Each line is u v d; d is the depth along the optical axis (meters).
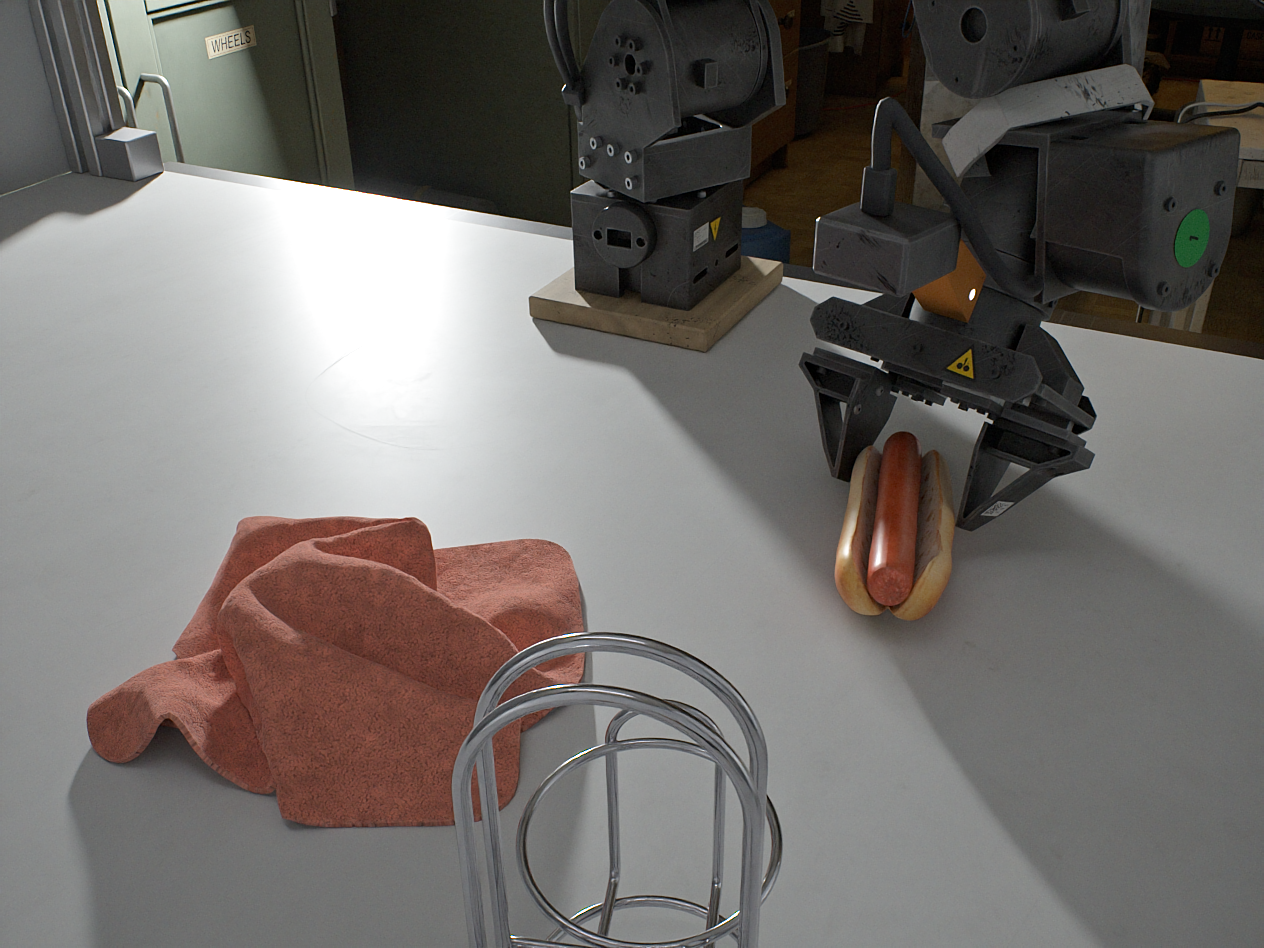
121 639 0.523
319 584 0.490
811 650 0.510
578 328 0.794
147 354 0.770
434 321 0.807
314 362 0.756
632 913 0.397
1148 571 0.555
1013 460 0.535
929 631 0.520
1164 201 0.477
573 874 0.411
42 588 0.556
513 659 0.253
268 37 1.653
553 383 0.726
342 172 1.834
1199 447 0.650
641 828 0.428
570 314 0.792
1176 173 0.476
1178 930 0.388
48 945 0.390
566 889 0.406
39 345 0.784
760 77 0.724
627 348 0.766
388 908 0.400
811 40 3.777
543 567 0.560
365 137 2.687
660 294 0.779
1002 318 0.539
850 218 0.476
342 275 0.879
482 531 0.591
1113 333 0.782
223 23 1.576
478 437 0.671
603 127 0.750
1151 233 0.478
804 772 0.450
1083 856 0.414
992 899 0.400
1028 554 0.568
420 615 0.489
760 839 0.244
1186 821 0.427
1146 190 0.471
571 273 0.834
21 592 0.554
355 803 0.435
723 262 0.808
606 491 0.621
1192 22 4.783
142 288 0.864
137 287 0.866
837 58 4.165
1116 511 0.598
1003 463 0.563
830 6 3.718
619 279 0.790
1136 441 0.656
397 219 0.981
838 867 0.412
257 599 0.479
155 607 0.543
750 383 0.722
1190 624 0.521
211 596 0.535
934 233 0.466
